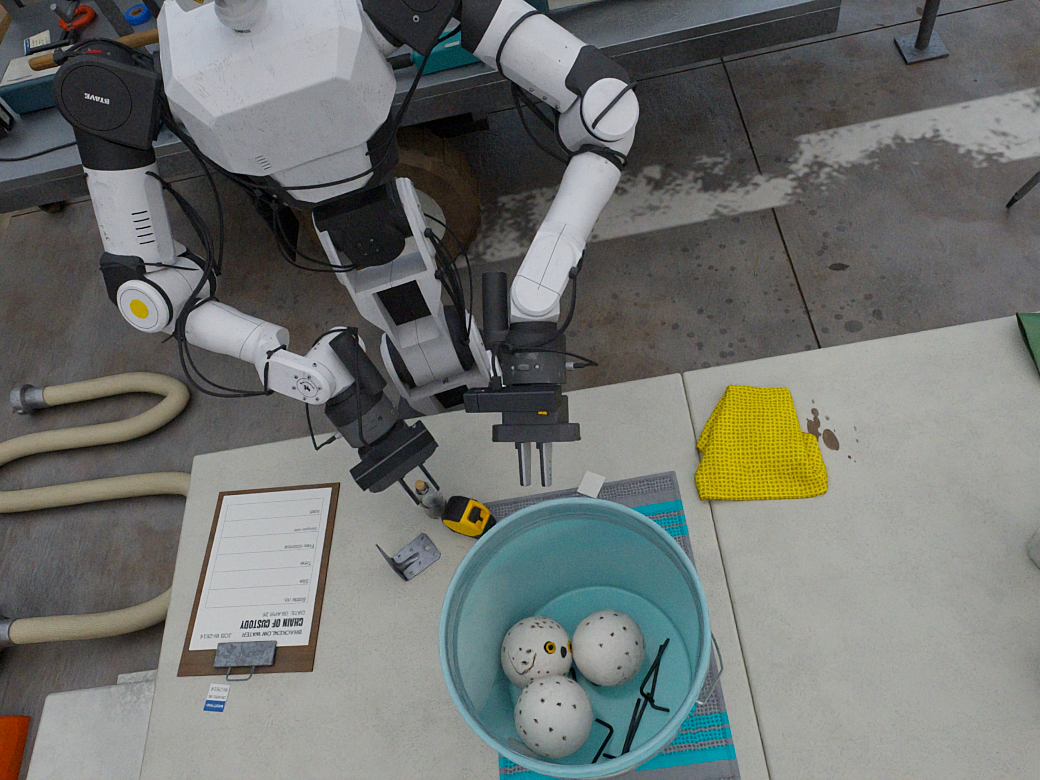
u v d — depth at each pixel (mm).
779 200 2463
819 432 1241
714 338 2248
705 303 2316
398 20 961
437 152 2209
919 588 1094
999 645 1038
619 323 2338
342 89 966
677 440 1282
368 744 1127
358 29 941
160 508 2311
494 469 1319
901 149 2476
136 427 2415
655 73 2887
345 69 950
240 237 2859
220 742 1170
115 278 1082
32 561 2301
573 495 1263
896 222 2335
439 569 1245
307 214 2299
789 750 1022
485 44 993
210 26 955
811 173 2496
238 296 2705
